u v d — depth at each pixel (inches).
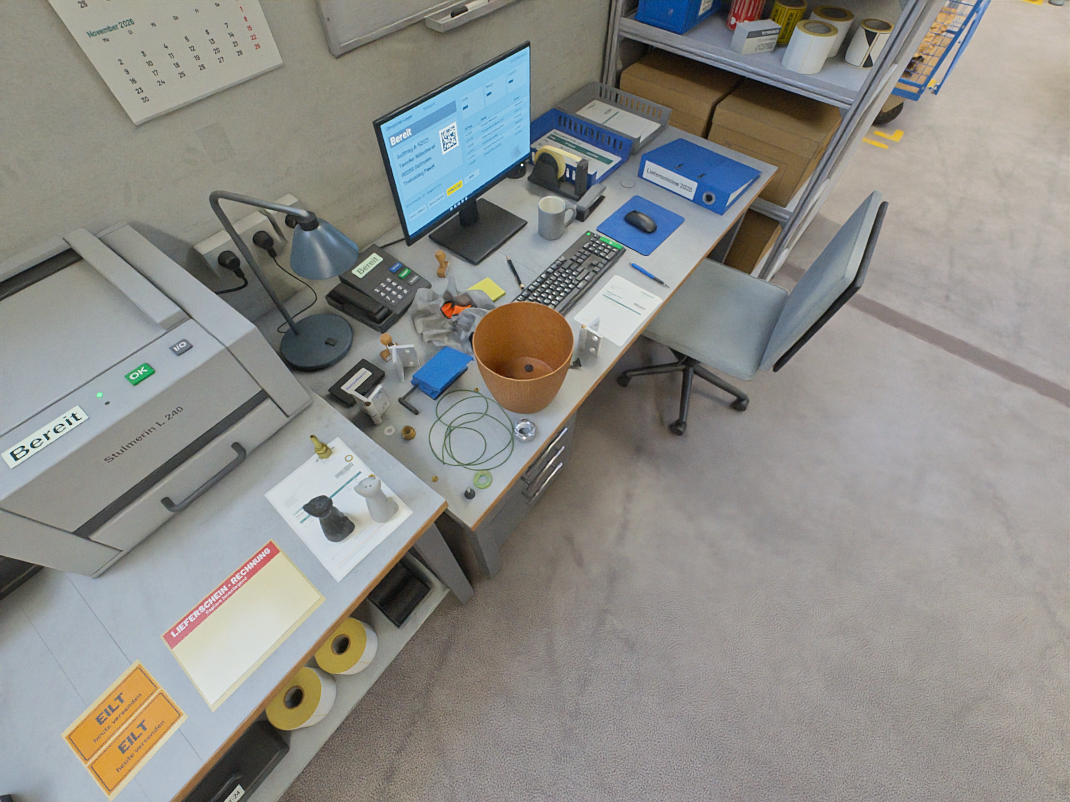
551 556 63.41
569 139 66.39
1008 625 60.08
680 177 58.25
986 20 170.27
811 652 57.87
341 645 48.06
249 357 28.09
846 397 78.71
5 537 22.41
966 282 94.69
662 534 65.39
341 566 28.47
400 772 50.66
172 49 31.11
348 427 33.73
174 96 32.47
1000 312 90.34
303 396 33.42
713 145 66.83
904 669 57.11
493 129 48.05
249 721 24.65
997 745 53.21
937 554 64.79
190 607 27.10
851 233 49.07
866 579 62.75
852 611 60.54
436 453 39.63
